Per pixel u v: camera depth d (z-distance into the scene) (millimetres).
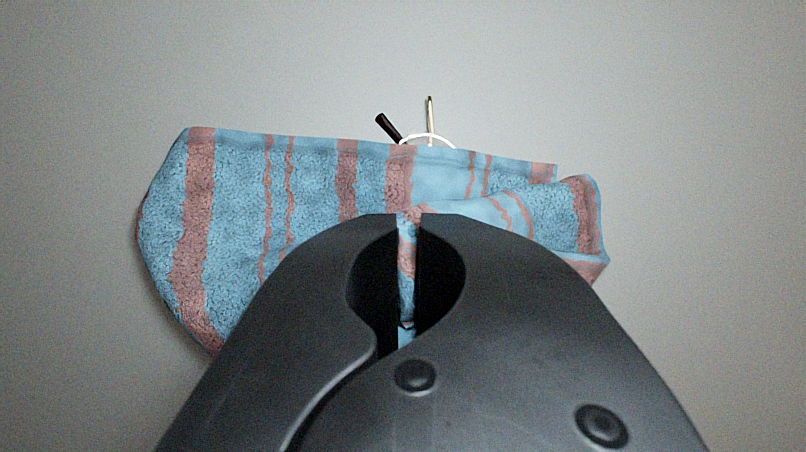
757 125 174
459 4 167
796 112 173
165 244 149
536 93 172
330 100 173
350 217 174
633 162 177
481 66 170
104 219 181
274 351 51
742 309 188
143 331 189
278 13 167
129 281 186
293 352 51
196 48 169
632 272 185
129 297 187
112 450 199
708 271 185
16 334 190
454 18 167
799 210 180
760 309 188
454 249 83
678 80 171
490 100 173
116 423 197
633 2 166
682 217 181
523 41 169
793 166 177
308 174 173
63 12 167
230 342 53
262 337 54
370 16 167
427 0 166
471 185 159
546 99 173
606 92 172
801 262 184
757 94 172
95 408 196
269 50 169
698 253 183
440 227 102
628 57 170
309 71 171
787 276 185
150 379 193
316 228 177
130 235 182
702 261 184
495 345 52
